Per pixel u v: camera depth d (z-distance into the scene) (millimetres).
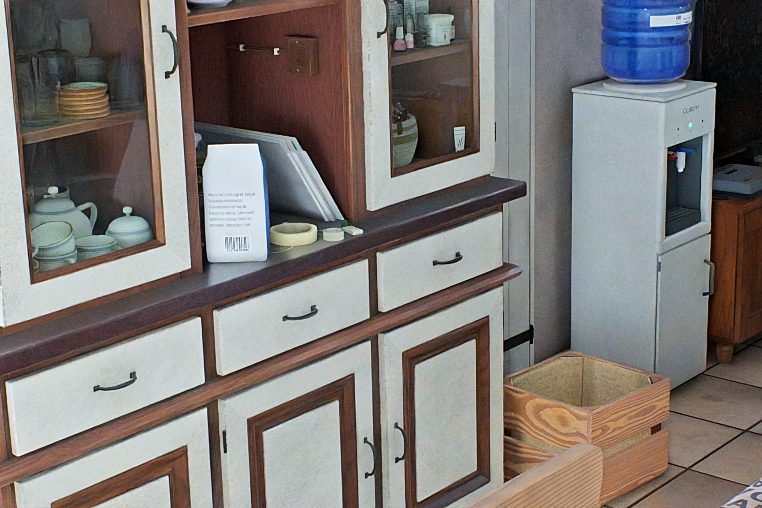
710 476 4130
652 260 4509
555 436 3944
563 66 4610
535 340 4739
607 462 3926
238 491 3112
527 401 3990
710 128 4595
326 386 3266
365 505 3443
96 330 2713
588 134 4556
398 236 3328
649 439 4047
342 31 3224
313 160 3395
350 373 3326
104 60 2996
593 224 4619
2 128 2563
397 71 3787
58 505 2745
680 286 4613
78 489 2781
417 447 3564
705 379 4829
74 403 2741
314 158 3391
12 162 2590
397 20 3515
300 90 3372
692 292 4678
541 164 4606
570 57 4631
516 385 4128
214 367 3030
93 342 2712
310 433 3260
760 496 2231
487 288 3657
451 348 3609
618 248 4579
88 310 2790
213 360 3024
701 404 4628
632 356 4636
